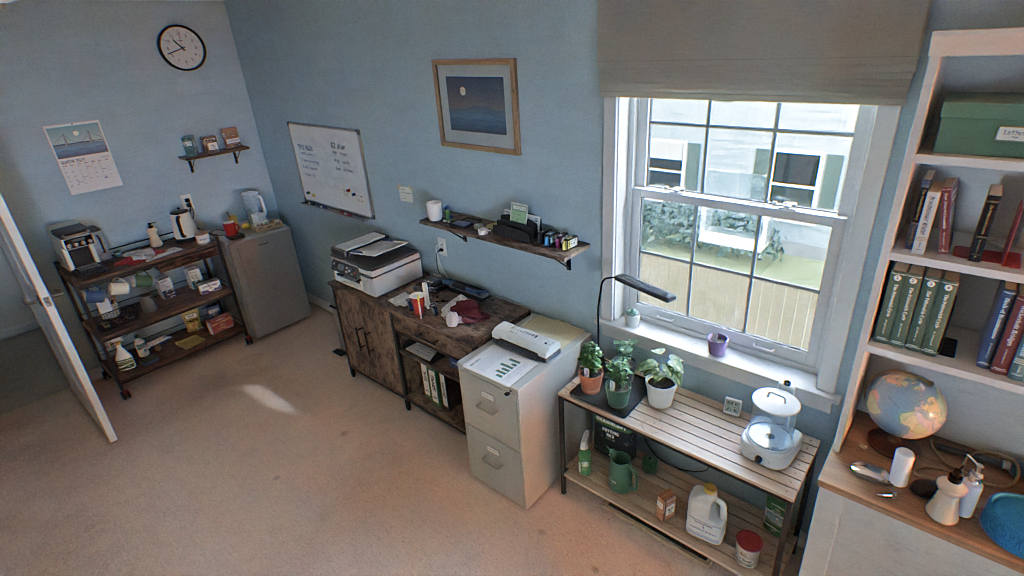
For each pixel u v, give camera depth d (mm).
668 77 1956
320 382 3669
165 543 2547
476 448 2689
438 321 2847
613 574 2274
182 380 3787
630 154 2308
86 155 3527
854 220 1755
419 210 3293
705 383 2377
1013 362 1404
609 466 2492
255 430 3251
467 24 2532
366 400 3458
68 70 3369
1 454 3190
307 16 3333
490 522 2547
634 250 2481
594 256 2530
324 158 3775
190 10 3786
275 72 3818
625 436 2573
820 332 2062
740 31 1742
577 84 2262
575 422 2779
